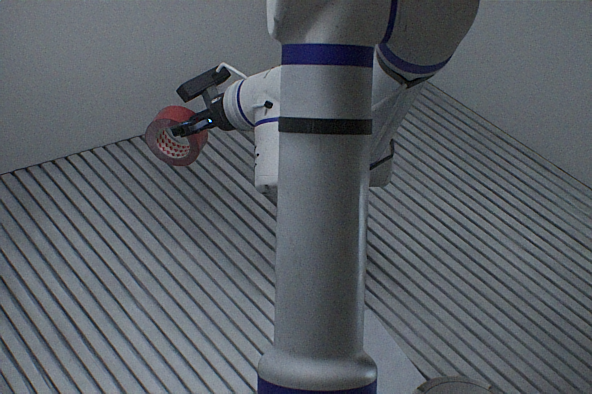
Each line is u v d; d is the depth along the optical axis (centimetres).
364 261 124.0
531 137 236.7
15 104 201.6
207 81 188.4
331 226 119.8
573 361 178.1
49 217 198.8
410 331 180.5
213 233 198.9
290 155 120.7
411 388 168.7
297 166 120.1
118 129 221.4
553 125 230.0
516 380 172.8
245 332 176.2
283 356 123.1
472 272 197.2
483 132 242.3
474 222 211.2
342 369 121.1
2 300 177.0
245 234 199.6
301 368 120.9
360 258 122.8
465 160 231.1
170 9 212.6
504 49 235.8
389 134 157.3
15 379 161.9
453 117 246.9
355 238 121.5
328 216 119.6
